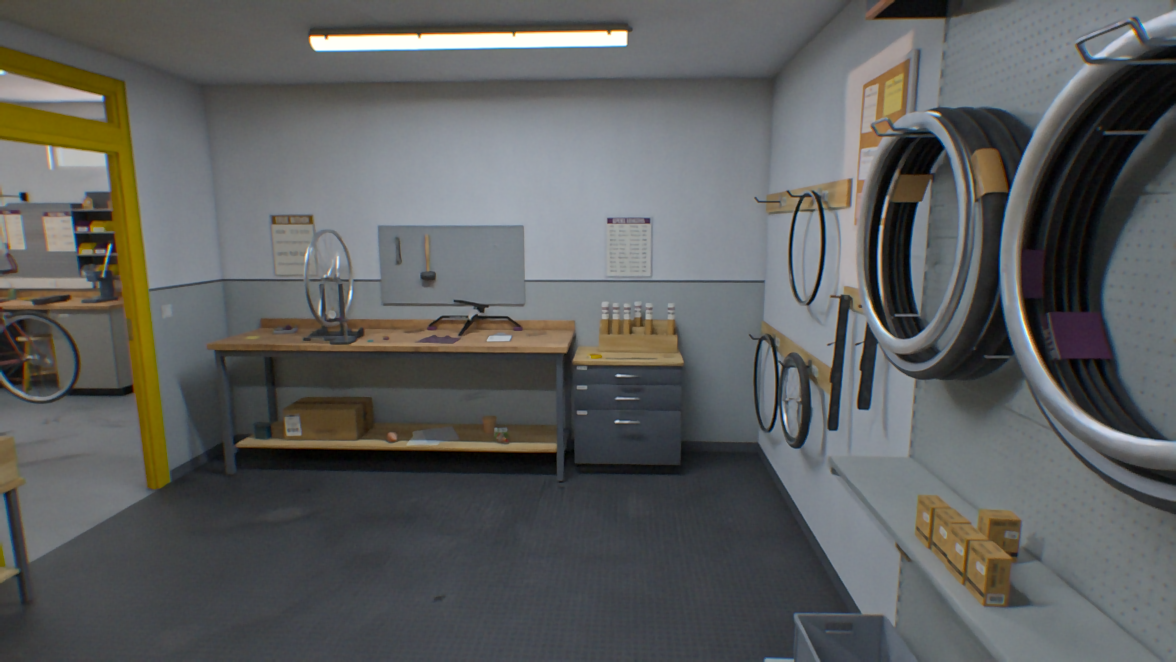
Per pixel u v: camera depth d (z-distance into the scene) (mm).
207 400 4347
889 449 2267
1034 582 1304
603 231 4305
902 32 2181
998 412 1550
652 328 4274
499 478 4054
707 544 3216
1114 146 1113
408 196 4335
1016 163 1340
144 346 3779
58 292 6449
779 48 3405
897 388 2203
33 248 6393
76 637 2500
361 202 4358
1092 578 1236
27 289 6484
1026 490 1440
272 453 4503
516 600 2741
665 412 4009
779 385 3426
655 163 4215
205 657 2384
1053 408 1066
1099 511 1219
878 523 2360
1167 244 1070
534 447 4054
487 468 4220
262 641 2474
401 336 4169
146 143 3779
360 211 4369
